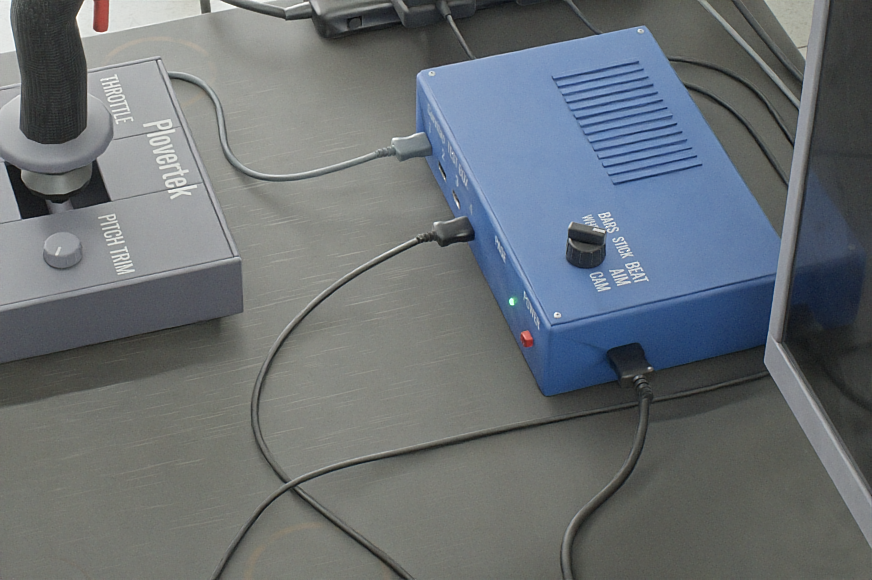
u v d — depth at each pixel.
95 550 1.351
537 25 1.678
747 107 1.606
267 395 1.434
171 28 1.690
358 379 1.440
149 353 1.462
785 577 1.316
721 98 1.608
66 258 1.443
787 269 1.280
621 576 1.322
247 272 1.511
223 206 1.555
